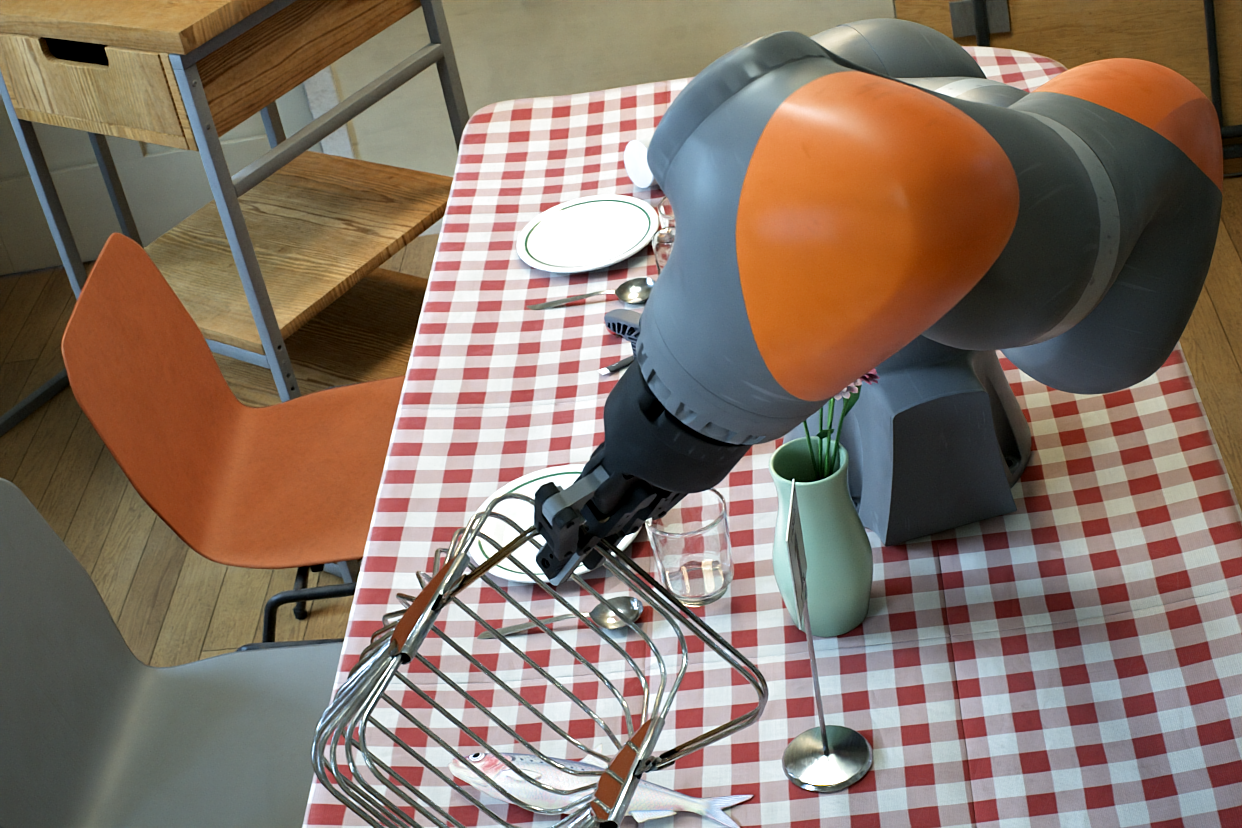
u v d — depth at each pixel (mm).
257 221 2966
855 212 768
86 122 2583
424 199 2921
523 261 2186
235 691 2080
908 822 1381
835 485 1484
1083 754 1402
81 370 2165
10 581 1944
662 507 1010
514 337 2050
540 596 1681
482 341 2048
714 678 1553
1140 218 1020
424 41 3586
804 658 1553
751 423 879
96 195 3907
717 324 838
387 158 3743
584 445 1864
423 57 2744
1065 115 1024
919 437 1585
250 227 2953
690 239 830
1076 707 1445
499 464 1858
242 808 1919
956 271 790
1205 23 3355
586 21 3548
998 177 788
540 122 2472
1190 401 1719
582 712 1546
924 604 1581
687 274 844
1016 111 971
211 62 2438
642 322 900
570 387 1955
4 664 1892
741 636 1590
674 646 1595
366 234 2858
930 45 1502
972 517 1647
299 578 2262
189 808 1934
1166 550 1566
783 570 1538
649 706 1539
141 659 2844
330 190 3010
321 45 2599
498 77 3627
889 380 1605
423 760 1190
